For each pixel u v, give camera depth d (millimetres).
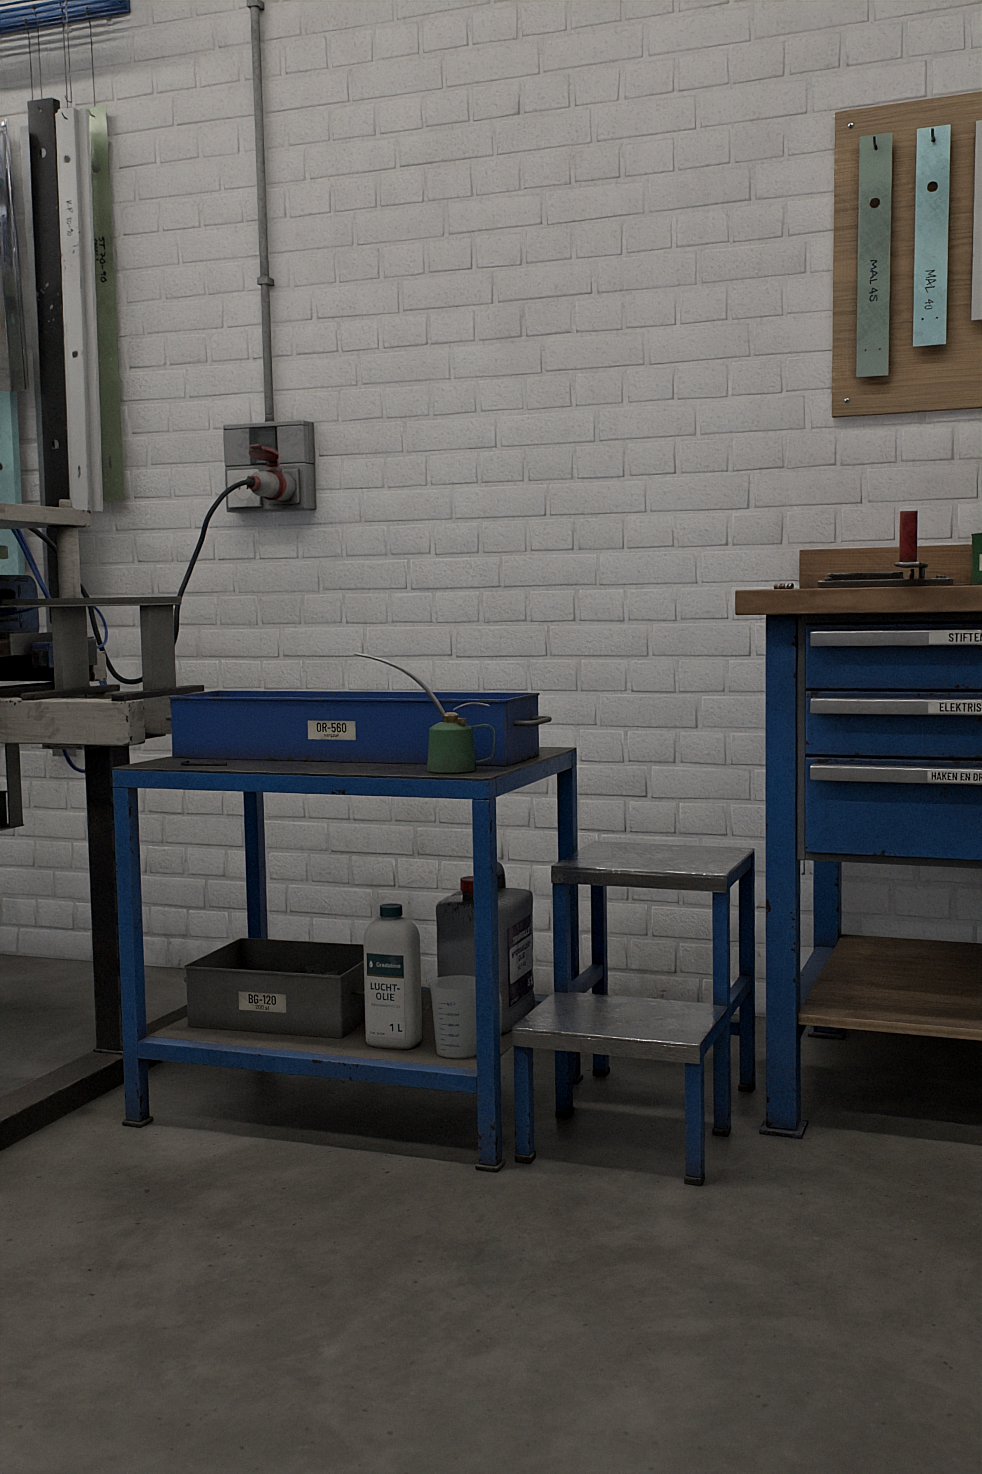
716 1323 1805
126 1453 1559
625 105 3011
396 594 3293
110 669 3100
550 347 3113
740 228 2954
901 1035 2950
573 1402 1636
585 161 3051
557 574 3155
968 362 2814
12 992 3397
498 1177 2262
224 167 3339
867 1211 2122
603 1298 1872
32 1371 1727
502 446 3174
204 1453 1555
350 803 3385
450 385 3199
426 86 3155
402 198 3197
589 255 3066
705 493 3028
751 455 2988
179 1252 2027
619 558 3104
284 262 3310
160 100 3378
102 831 2720
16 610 2922
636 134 3009
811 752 2333
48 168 3399
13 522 2777
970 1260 1966
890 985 2569
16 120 3521
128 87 3404
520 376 3146
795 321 2934
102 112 3408
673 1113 2527
